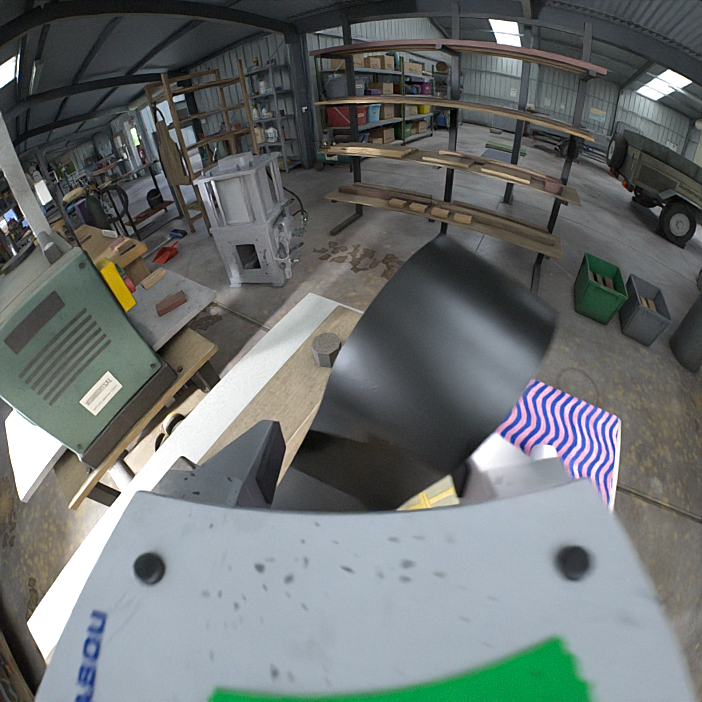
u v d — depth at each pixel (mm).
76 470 444
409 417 62
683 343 1210
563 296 1776
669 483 814
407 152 1708
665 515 723
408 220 2579
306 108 3357
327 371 396
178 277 777
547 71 5495
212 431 362
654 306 1371
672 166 1977
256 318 1819
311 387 381
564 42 3572
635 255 2201
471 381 55
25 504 934
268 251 1799
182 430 364
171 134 6533
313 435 89
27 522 862
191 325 1836
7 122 1456
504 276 66
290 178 3811
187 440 353
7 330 242
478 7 1428
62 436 365
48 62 1160
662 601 456
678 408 1059
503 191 3177
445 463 60
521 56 906
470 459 75
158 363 539
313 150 3952
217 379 748
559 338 1527
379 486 81
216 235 1737
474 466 71
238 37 2638
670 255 2273
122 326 438
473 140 5807
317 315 493
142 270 1082
